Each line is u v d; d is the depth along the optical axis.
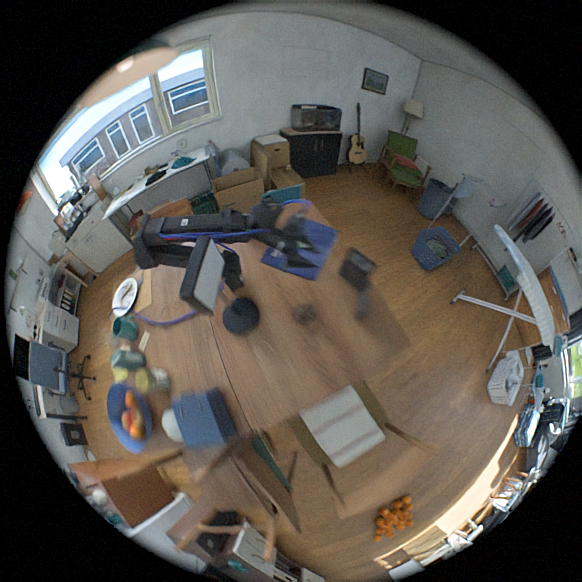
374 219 1.895
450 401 1.020
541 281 0.803
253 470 0.324
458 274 1.621
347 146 2.268
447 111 1.097
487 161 1.107
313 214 0.785
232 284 0.559
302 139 1.642
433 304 1.431
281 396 0.455
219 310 0.562
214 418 0.332
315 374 0.488
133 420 0.286
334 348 0.524
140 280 0.596
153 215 0.770
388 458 0.852
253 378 0.474
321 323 0.558
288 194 0.573
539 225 0.617
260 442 0.596
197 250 0.290
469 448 0.747
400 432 0.518
